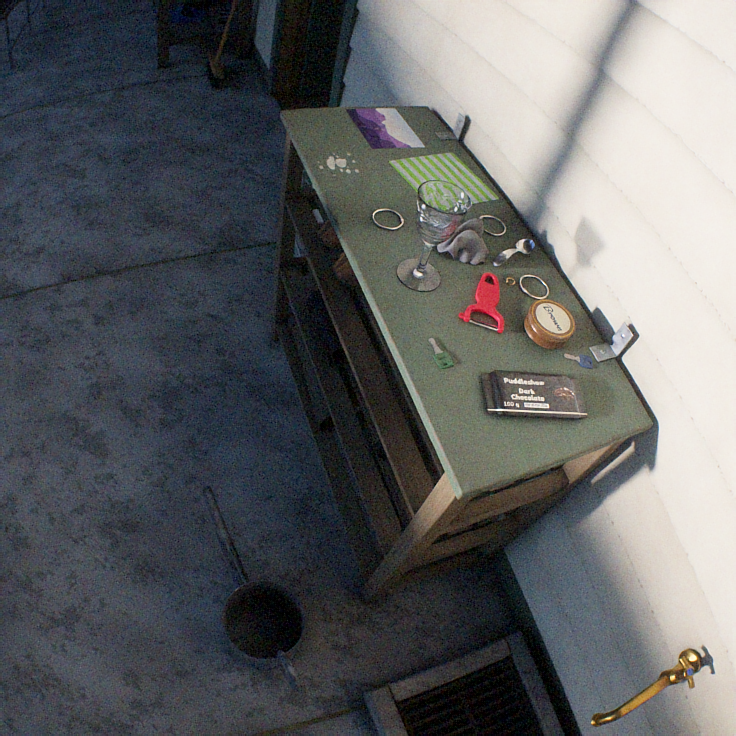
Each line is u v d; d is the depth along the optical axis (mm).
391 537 1130
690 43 559
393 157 1090
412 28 1248
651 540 862
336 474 1454
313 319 1373
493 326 857
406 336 821
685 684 766
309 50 2475
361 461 1219
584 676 1094
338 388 1316
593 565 1027
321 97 2751
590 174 851
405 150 1115
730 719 650
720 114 558
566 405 783
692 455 756
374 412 1011
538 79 887
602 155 800
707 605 737
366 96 1608
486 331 854
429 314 853
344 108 1186
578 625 1095
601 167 808
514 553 1330
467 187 1071
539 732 1113
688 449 763
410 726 1098
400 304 855
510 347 844
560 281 958
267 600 1312
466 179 1088
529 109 949
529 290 927
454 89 1151
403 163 1081
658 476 827
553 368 836
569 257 960
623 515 926
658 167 701
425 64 1234
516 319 881
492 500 948
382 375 1060
